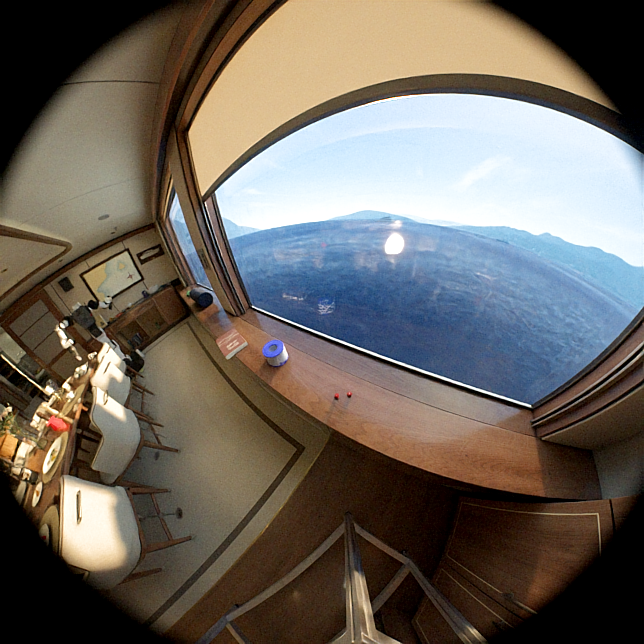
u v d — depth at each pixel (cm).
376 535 36.7
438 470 26.5
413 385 51.5
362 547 31.8
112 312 121.6
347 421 44.2
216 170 35.9
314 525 44.4
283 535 38.2
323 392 53.7
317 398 51.9
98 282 89.2
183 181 40.7
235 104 15.4
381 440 37.8
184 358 157.7
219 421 97.9
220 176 36.0
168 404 102.4
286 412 108.3
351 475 69.2
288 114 16.6
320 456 80.8
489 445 26.1
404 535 33.4
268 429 96.5
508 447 22.5
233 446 82.9
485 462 22.7
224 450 79.2
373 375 57.7
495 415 32.8
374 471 69.4
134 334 159.4
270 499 56.2
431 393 47.3
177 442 75.0
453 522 27.5
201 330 207.8
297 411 74.4
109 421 28.3
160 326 198.7
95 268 79.2
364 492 59.4
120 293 129.2
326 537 38.3
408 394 48.9
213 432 89.4
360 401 49.6
